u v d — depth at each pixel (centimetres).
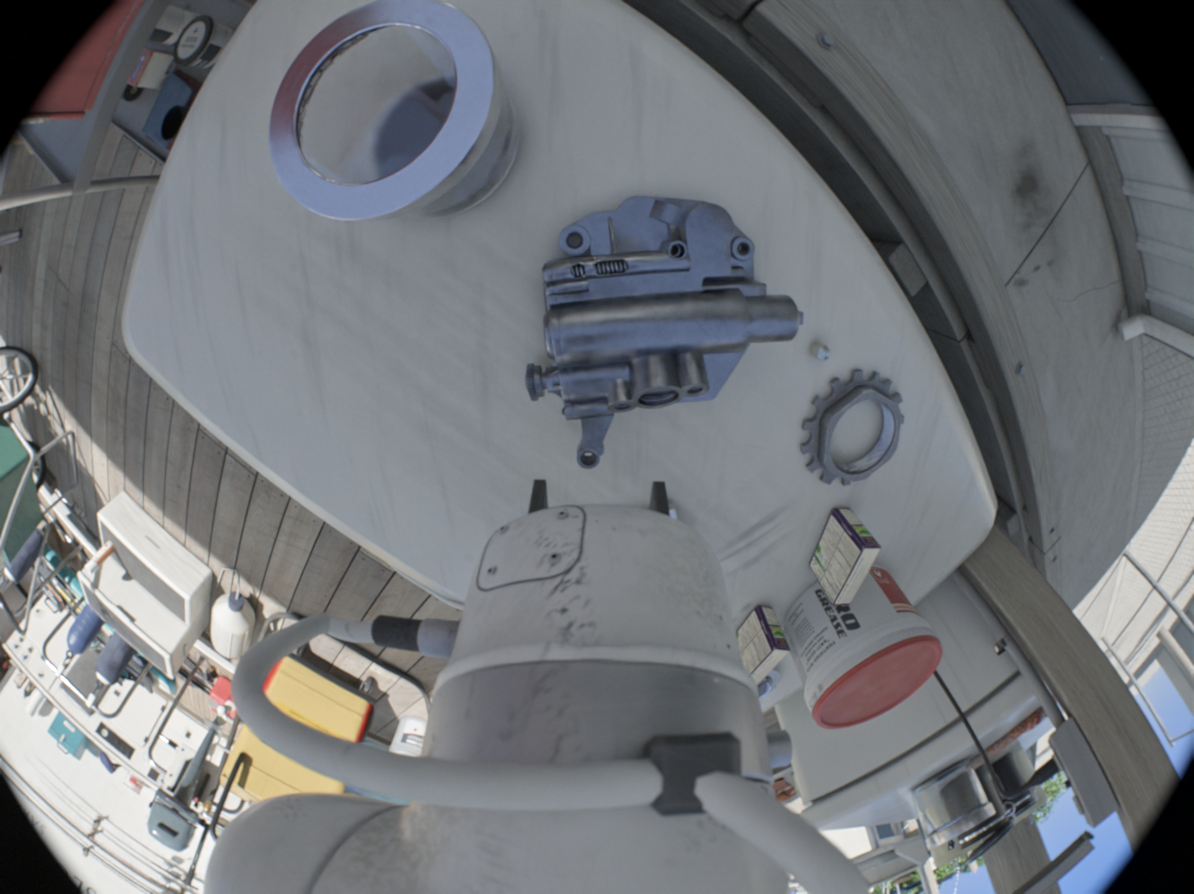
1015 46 41.9
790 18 47.5
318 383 36.0
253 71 20.1
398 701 175.5
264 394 36.1
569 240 31.3
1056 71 38.8
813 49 50.7
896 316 34.1
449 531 44.4
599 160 28.2
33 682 103.5
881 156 64.0
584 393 33.0
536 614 9.0
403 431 38.7
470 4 20.5
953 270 74.5
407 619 10.9
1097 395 98.9
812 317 34.3
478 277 32.5
